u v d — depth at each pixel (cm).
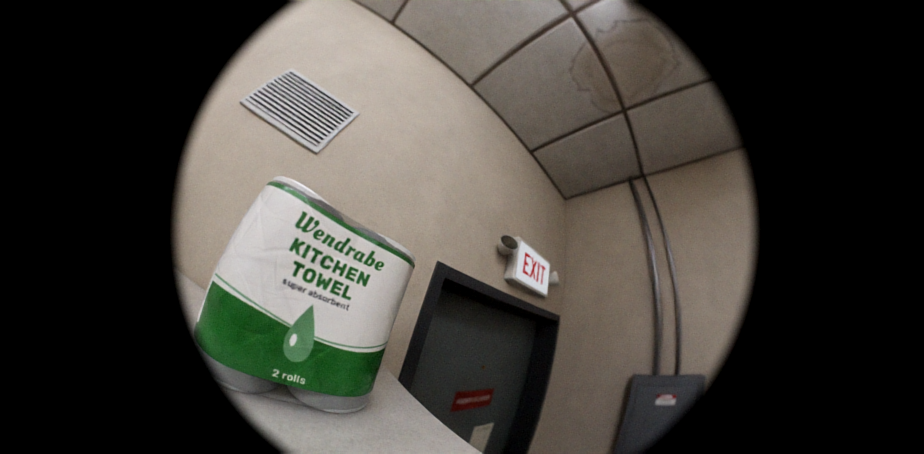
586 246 118.8
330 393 12.2
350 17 45.1
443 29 62.8
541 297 88.4
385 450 9.2
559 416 68.7
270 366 9.2
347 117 42.5
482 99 97.3
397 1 48.9
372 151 47.9
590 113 83.5
